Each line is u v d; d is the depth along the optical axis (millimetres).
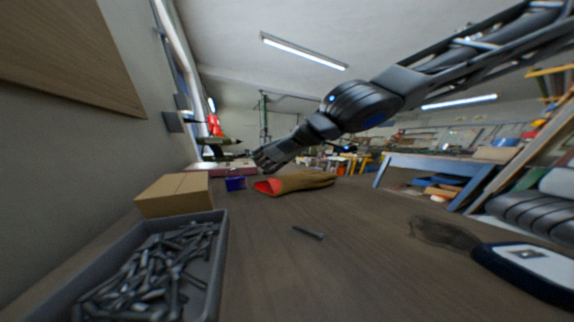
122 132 231
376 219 179
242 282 95
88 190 158
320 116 194
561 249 133
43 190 121
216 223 158
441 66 135
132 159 243
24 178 111
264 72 2029
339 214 189
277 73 2051
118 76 222
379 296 89
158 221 134
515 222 247
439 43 137
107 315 66
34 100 126
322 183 299
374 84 164
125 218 169
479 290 94
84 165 159
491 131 3394
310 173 378
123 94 226
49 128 133
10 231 99
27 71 112
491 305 85
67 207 135
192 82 1376
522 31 117
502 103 3199
